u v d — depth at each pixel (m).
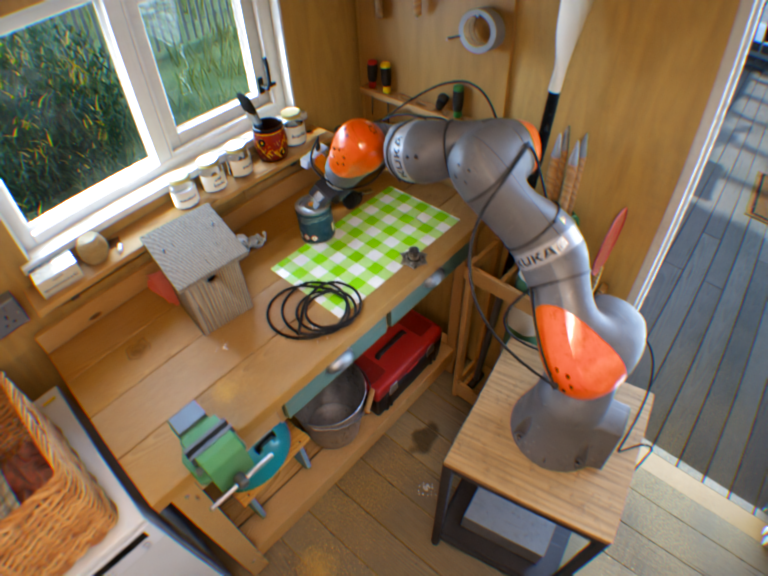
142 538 0.982
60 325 1.206
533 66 1.219
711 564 1.528
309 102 1.561
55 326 1.196
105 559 0.918
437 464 1.896
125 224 1.263
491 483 1.103
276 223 1.560
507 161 0.830
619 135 1.164
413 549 1.668
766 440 1.845
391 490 1.829
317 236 1.453
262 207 1.587
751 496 1.685
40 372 1.245
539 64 1.203
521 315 1.569
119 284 1.299
